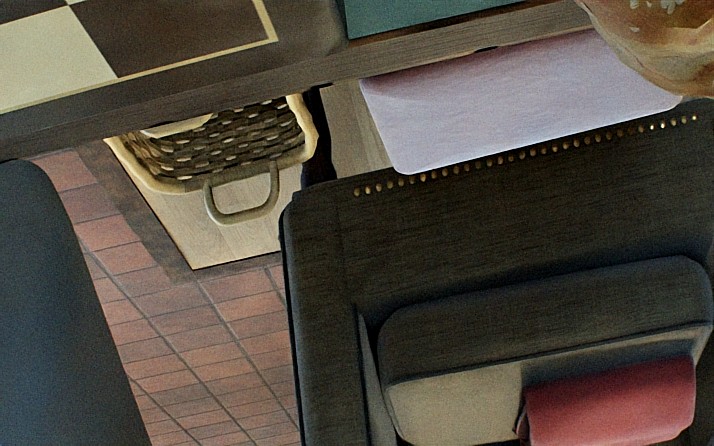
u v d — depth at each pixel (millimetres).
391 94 1777
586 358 2217
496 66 1757
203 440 4728
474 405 2310
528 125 1926
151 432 4513
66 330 136
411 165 1997
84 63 335
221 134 2259
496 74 1771
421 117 1847
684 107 2274
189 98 399
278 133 2244
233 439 4786
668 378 2207
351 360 2246
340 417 2222
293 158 2228
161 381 3998
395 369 2235
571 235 2250
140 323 3498
